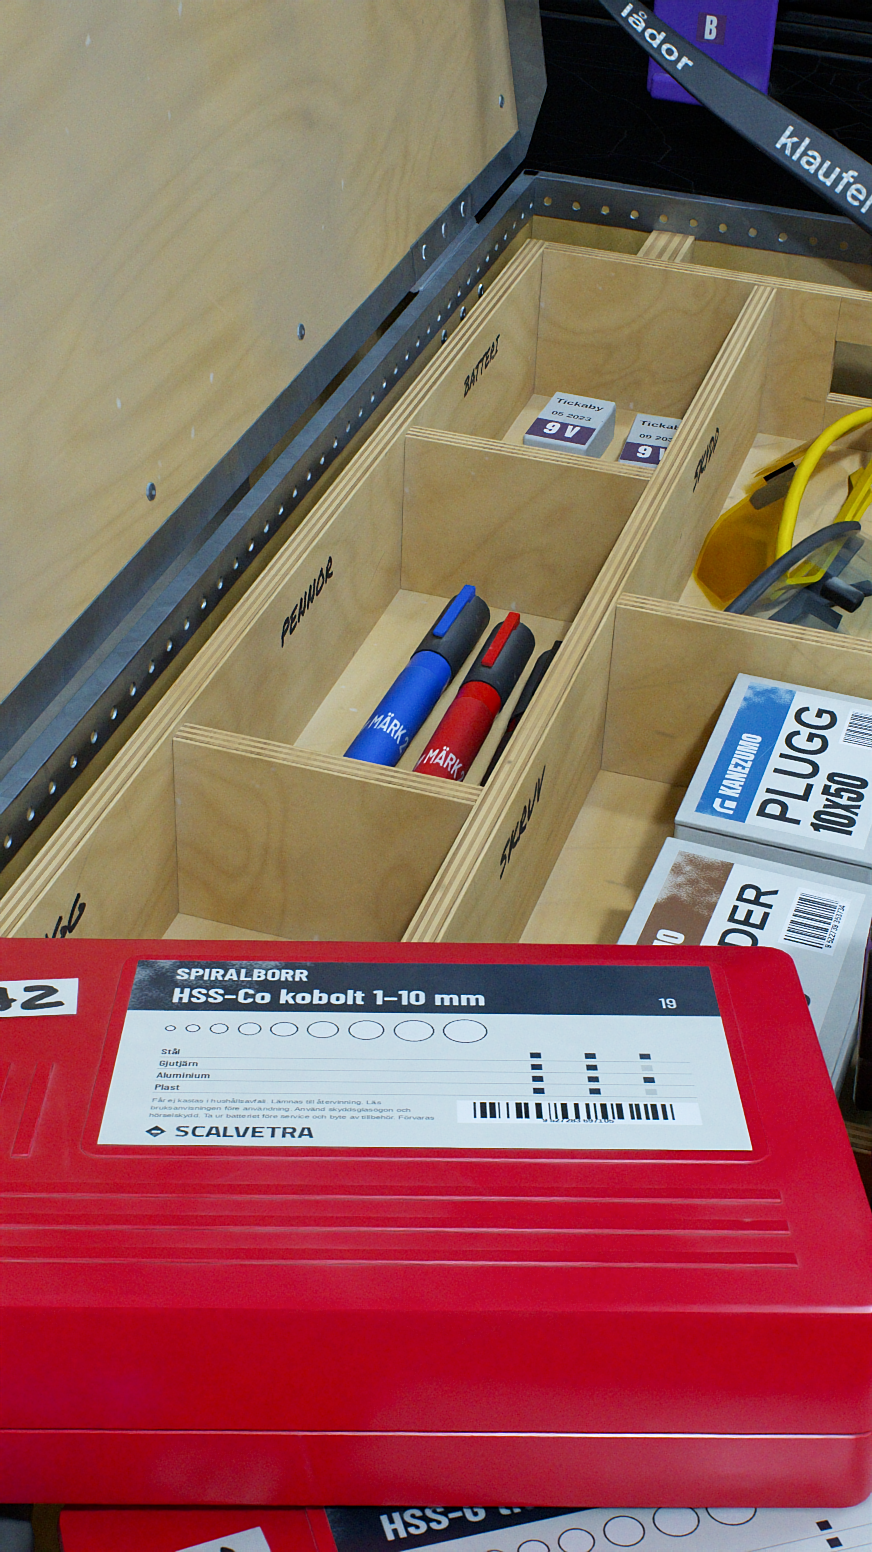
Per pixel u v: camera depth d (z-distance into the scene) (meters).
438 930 0.546
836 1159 0.376
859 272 0.917
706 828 0.612
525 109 0.932
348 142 0.762
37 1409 0.345
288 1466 0.351
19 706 0.574
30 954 0.433
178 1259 0.347
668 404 0.927
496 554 0.785
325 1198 0.363
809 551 0.775
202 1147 0.375
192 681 0.632
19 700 0.574
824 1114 0.388
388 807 0.603
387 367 0.789
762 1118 0.387
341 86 0.753
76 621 0.600
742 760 0.638
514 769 0.604
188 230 0.651
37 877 0.556
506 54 0.916
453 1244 0.353
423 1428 0.348
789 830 0.611
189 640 0.657
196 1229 0.355
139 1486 0.352
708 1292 0.343
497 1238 0.354
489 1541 0.352
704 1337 0.341
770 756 0.640
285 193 0.715
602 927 0.651
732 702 0.663
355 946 0.439
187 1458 0.350
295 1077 0.394
